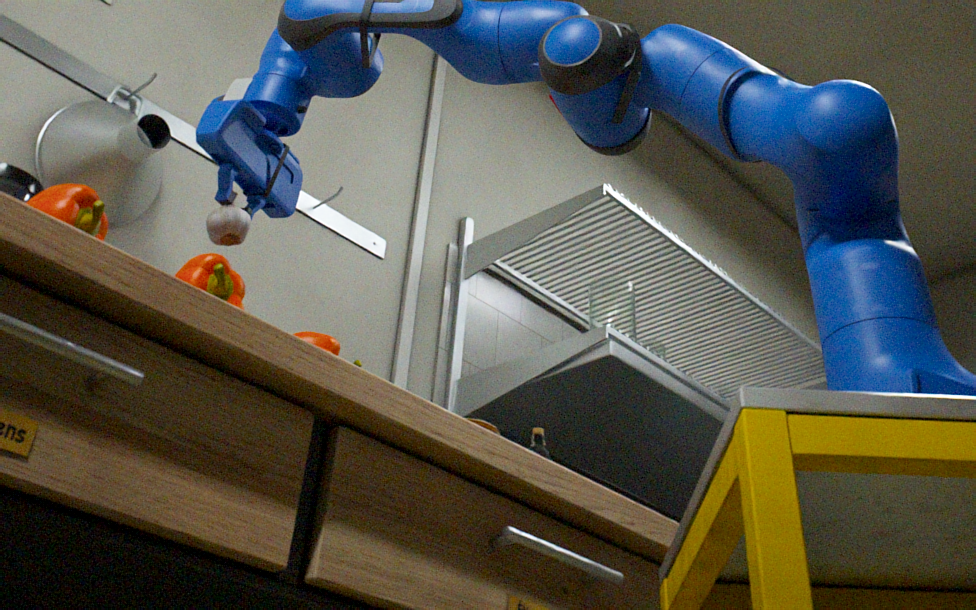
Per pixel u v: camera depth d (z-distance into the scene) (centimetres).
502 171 253.0
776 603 61.9
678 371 199.7
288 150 139.9
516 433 209.6
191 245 172.4
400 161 224.4
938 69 321.1
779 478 67.2
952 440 69.9
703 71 117.9
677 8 303.6
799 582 62.8
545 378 191.5
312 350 99.1
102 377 82.4
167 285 89.8
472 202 238.1
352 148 214.2
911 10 302.7
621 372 189.3
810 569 94.8
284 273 185.4
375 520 100.0
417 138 232.6
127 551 82.9
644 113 129.2
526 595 111.2
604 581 122.0
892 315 92.9
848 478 79.0
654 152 322.6
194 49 192.1
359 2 135.4
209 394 91.9
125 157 157.9
